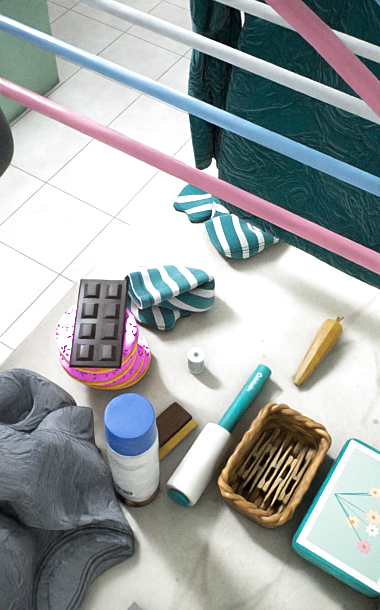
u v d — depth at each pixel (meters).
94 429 0.924
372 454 0.858
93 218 2.344
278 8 0.234
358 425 0.939
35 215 2.343
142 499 0.839
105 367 0.815
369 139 0.797
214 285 1.010
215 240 1.081
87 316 0.848
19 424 0.852
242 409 0.917
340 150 0.833
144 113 2.659
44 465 0.768
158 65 2.832
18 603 0.757
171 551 0.836
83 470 0.827
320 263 1.099
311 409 0.951
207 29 0.808
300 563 0.832
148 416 0.698
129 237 1.118
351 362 0.996
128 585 0.812
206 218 1.139
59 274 2.203
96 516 0.808
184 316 1.028
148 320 1.013
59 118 0.350
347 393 0.967
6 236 2.287
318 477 0.895
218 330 1.020
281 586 0.817
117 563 0.822
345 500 0.823
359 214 0.889
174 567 0.825
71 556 0.796
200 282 0.997
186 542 0.843
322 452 0.857
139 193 2.417
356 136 0.801
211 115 0.353
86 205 2.377
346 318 1.040
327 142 0.845
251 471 0.889
